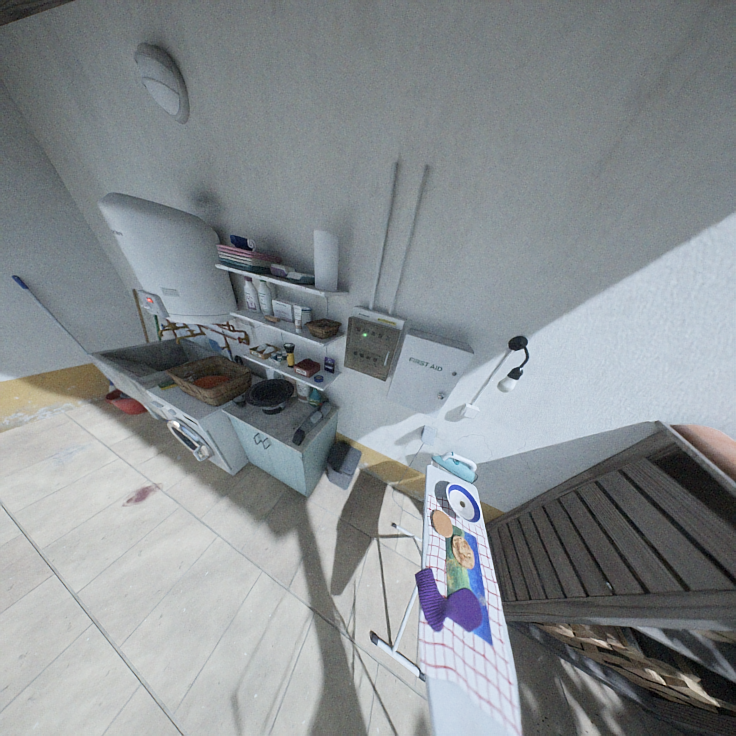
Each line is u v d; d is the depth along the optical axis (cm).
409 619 102.4
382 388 112.0
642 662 82.6
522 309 66.1
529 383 77.7
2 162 114.9
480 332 75.3
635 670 83.4
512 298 65.7
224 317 106.9
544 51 41.4
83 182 125.2
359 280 84.2
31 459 132.5
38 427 152.2
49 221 134.0
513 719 45.4
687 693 76.4
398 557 124.7
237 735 70.0
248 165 78.2
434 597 60.7
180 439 135.5
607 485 77.0
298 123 64.7
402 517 146.6
